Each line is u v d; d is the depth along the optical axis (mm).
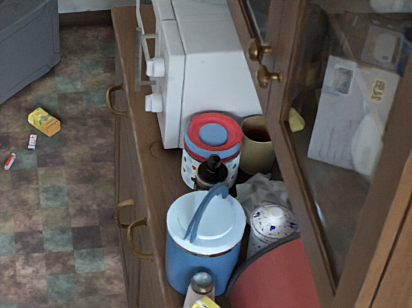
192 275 1641
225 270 1642
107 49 3456
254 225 1635
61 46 3470
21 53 3170
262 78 1255
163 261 1750
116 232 2911
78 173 3066
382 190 913
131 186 2263
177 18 1777
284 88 1253
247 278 1611
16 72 3209
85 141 3157
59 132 3185
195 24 1764
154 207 1832
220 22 1768
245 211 1792
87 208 2972
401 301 1030
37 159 3107
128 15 2209
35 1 3117
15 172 3071
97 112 3244
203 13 1786
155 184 1869
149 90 2041
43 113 3185
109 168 3079
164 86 1816
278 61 1266
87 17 3520
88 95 3299
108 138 3165
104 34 3512
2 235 2907
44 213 2961
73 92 3309
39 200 2995
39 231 2916
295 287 1520
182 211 1610
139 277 2276
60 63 3409
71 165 3088
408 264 972
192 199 1627
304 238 1223
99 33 3516
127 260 2536
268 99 1349
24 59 3203
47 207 2976
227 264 1630
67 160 3103
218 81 1770
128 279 2610
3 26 3034
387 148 887
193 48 1719
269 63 1317
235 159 1795
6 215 2957
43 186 3032
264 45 1305
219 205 1618
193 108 1821
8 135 3178
